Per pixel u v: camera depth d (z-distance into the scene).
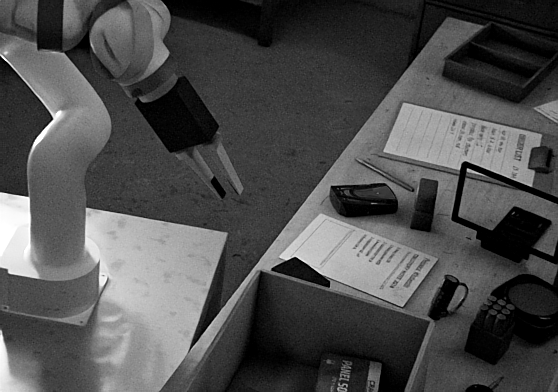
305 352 1.598
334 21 4.548
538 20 3.772
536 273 1.856
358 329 1.548
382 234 1.899
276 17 4.520
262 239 3.290
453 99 2.316
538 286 1.761
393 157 2.097
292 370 1.597
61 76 1.676
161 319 1.743
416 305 1.754
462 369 1.644
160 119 1.553
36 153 1.597
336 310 1.544
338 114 3.936
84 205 1.665
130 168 3.519
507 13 3.801
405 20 4.629
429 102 2.295
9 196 1.964
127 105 3.831
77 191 1.629
